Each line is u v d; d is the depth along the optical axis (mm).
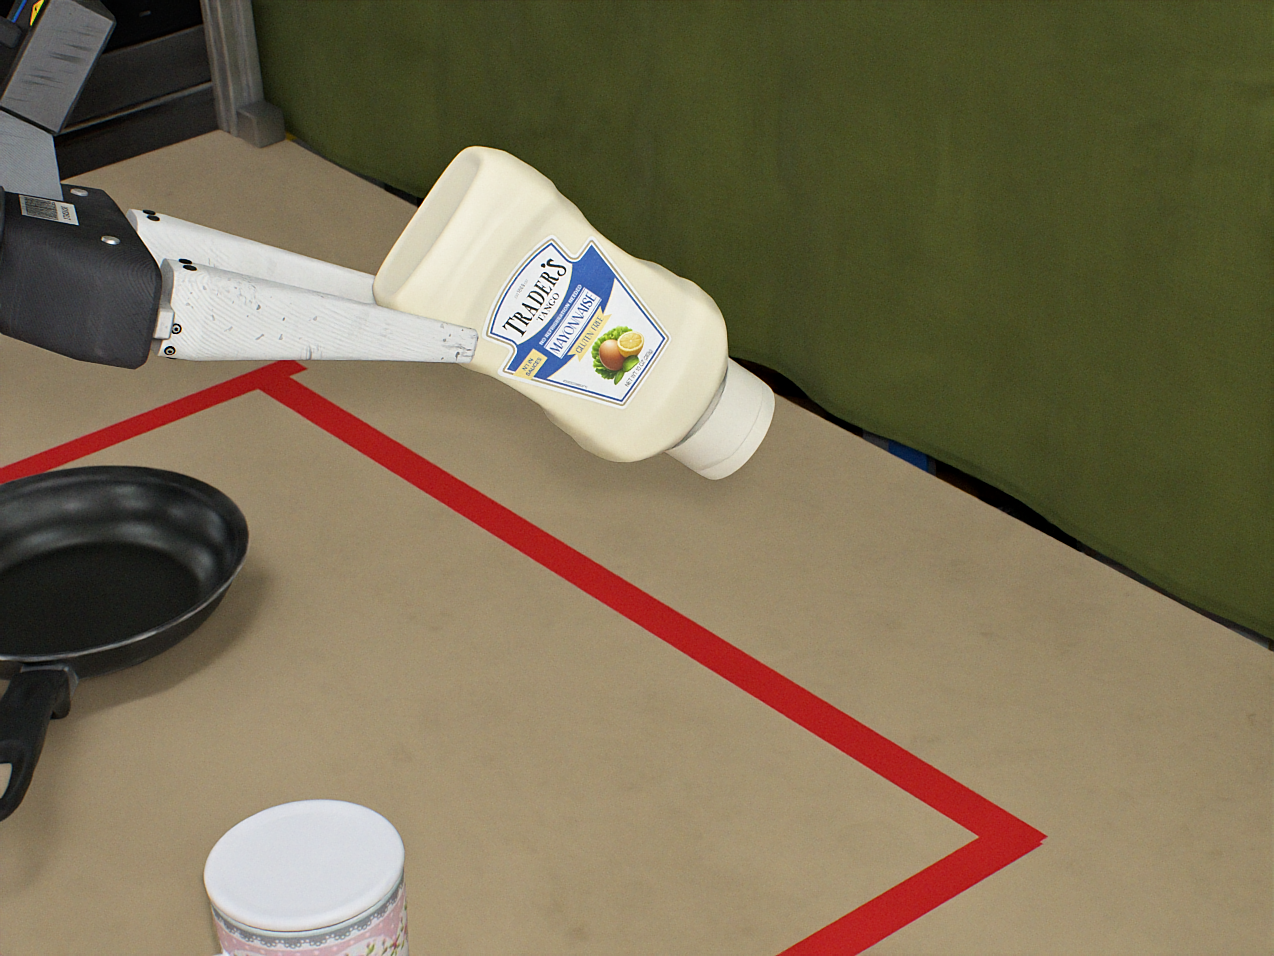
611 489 1602
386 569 1537
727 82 1643
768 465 1617
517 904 1267
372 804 1342
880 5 1494
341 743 1389
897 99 1513
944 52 1471
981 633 1446
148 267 821
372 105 1994
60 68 821
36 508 1572
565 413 925
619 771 1354
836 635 1452
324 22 1998
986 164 1481
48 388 1757
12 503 1566
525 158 1852
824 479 1599
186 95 2696
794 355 1695
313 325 865
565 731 1387
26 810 1353
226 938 1112
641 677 1427
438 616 1490
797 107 1596
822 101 1566
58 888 1297
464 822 1324
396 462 1645
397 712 1411
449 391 1723
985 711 1383
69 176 2712
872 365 1621
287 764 1375
